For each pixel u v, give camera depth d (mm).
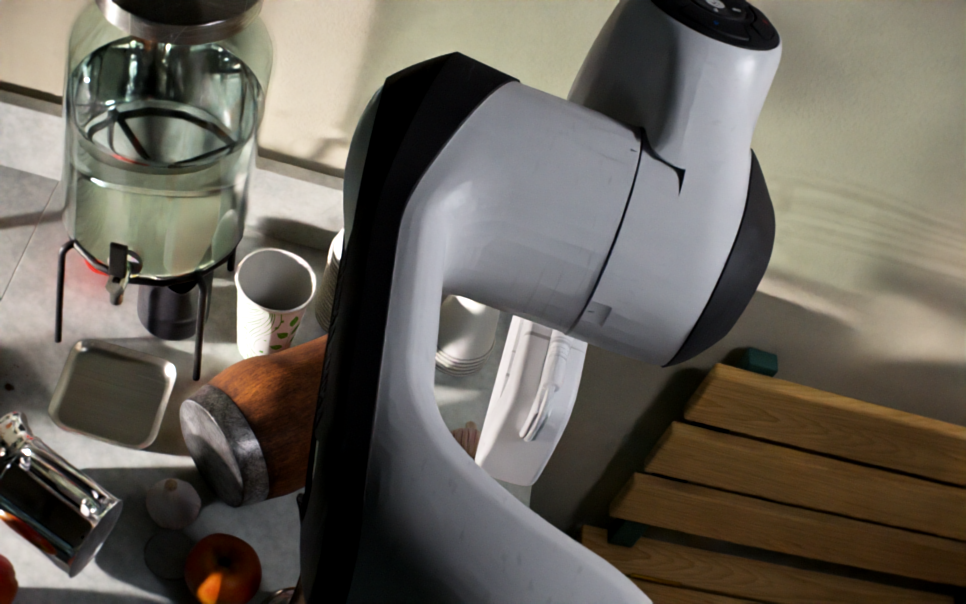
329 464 360
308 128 1193
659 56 483
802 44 1044
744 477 1482
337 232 1254
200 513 1036
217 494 1031
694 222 453
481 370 1235
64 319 1125
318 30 1095
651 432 1539
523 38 1078
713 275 453
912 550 1595
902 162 1136
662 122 470
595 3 1039
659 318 461
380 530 341
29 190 1216
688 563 1706
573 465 1619
